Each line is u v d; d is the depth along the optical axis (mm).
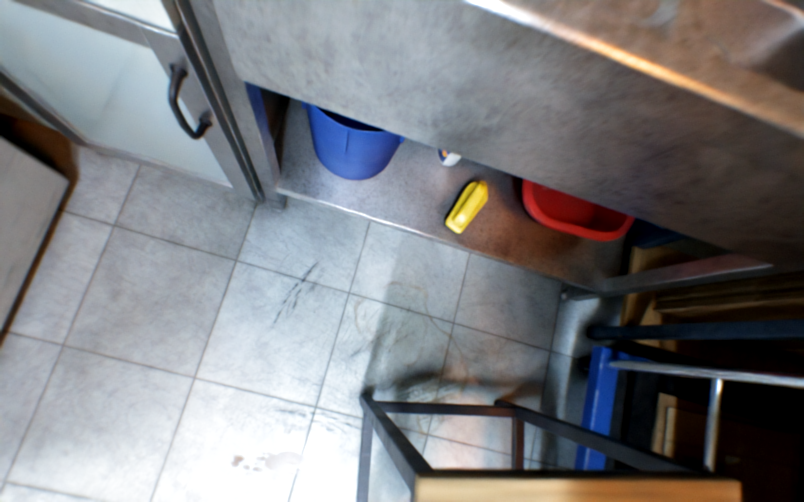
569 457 1145
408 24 349
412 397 1089
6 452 902
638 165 456
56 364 946
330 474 1020
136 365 977
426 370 1107
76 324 966
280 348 1045
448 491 426
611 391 1020
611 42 318
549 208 1026
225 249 1058
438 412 964
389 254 1139
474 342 1145
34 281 964
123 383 966
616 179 494
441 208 975
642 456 607
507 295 1187
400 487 1047
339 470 1026
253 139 692
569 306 1219
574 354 1197
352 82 446
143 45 488
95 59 565
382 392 1076
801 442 1099
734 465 1035
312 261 1095
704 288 971
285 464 1004
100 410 948
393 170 967
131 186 1038
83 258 992
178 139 769
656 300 1097
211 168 880
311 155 934
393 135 731
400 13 332
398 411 947
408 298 1129
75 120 813
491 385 1135
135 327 989
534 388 1157
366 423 929
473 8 310
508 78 380
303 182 921
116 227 1017
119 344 977
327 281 1094
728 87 334
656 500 468
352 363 1073
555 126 428
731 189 454
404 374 1094
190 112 628
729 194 464
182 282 1025
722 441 1039
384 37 370
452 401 1107
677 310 1038
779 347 1123
